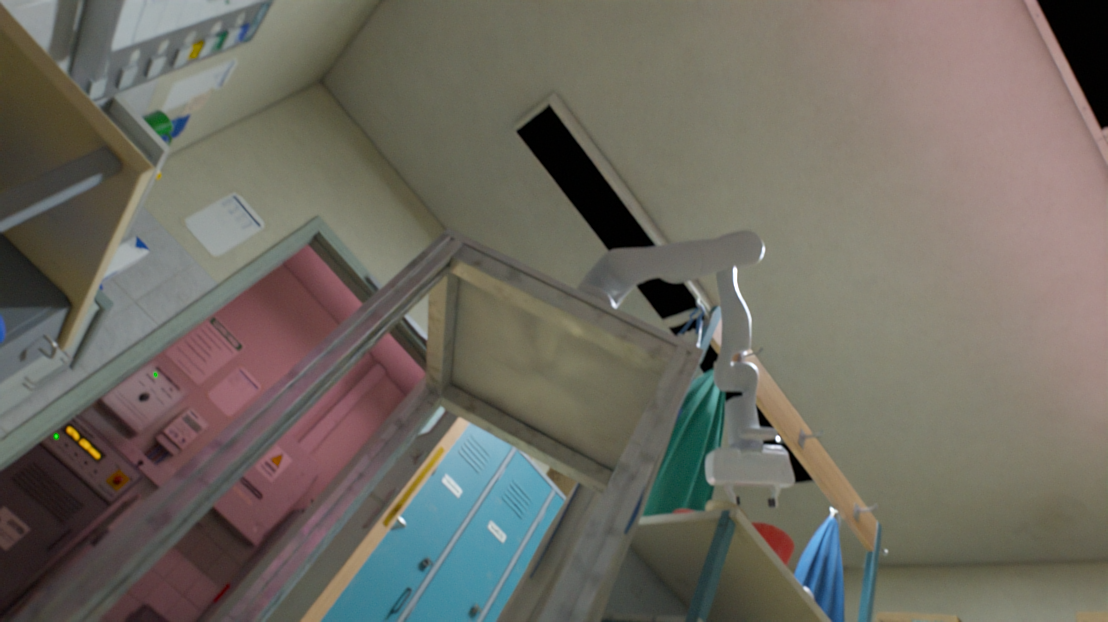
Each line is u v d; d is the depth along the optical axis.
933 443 3.044
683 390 0.877
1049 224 2.252
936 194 2.368
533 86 2.873
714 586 1.088
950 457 3.047
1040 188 2.198
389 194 3.512
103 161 0.896
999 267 2.420
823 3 2.165
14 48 0.865
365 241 3.312
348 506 1.059
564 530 1.415
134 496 3.396
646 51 2.545
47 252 1.260
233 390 4.204
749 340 1.528
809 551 1.979
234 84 2.596
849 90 2.292
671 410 0.849
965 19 2.012
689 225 2.940
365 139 3.523
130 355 2.424
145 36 1.745
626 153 2.864
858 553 3.757
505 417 1.243
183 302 2.624
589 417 1.137
